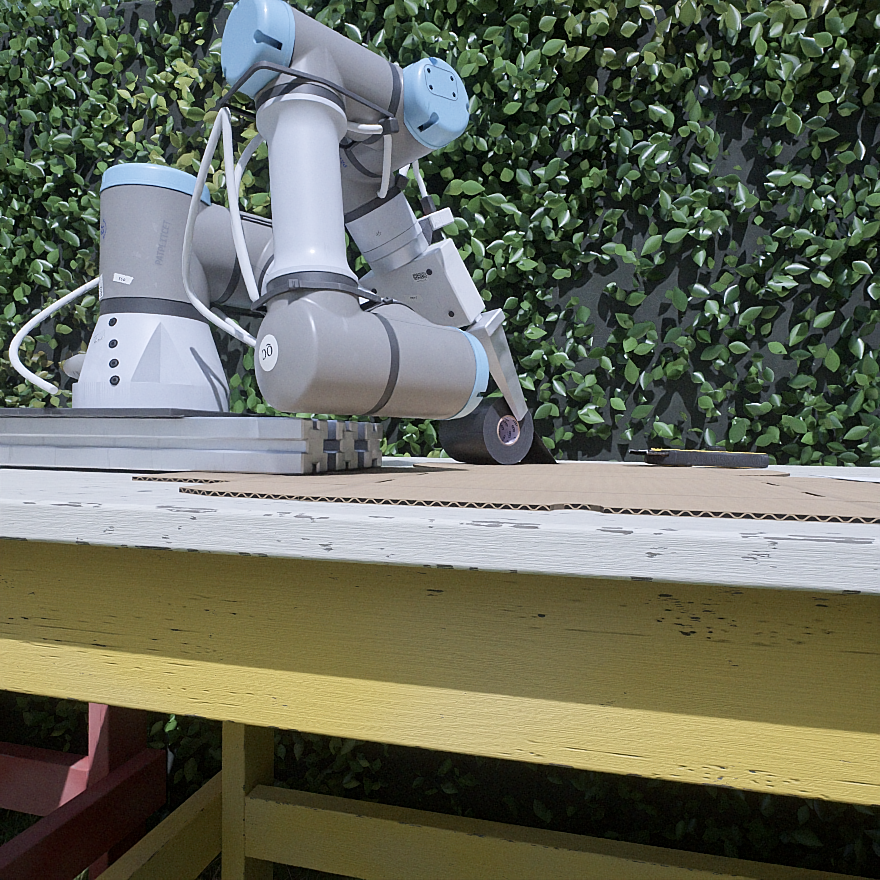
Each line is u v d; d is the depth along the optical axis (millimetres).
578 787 1039
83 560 324
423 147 514
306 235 419
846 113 906
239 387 1195
